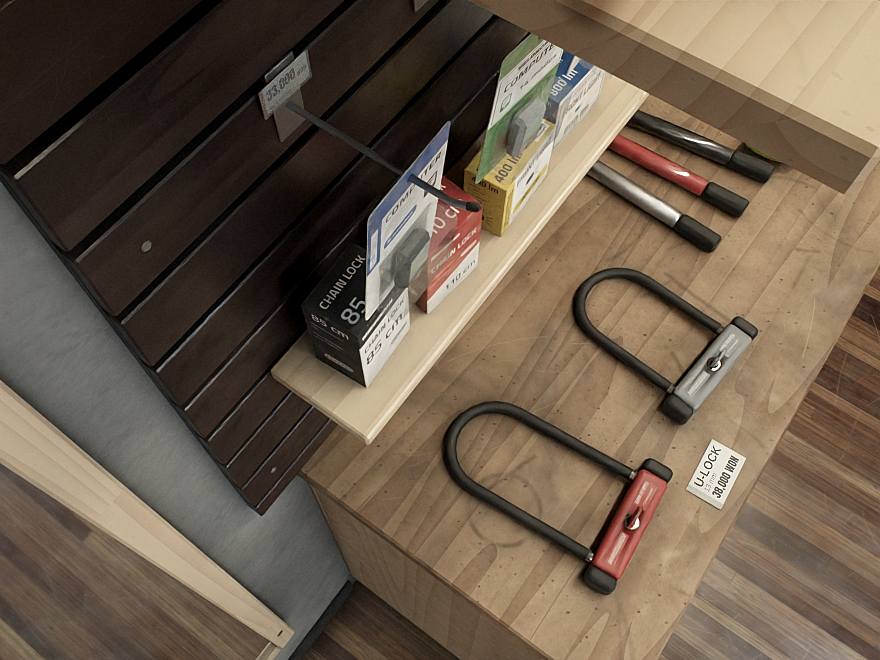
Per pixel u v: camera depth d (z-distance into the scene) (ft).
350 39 1.850
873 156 0.623
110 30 1.273
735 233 3.780
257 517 3.316
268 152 1.821
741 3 0.688
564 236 3.767
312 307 2.136
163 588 2.746
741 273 3.684
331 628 5.665
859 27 0.676
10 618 2.022
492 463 3.281
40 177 1.315
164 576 2.697
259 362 2.369
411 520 3.177
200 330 1.993
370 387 2.391
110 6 1.248
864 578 5.836
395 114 2.236
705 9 0.684
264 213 1.947
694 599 5.765
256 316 2.198
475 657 4.693
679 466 3.280
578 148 2.789
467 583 3.072
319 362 2.426
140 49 1.345
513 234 2.631
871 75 0.653
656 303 3.612
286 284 2.244
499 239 2.622
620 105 2.875
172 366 1.975
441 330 2.475
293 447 3.001
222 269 1.926
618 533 3.054
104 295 1.613
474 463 3.281
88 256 1.512
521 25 0.744
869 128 0.628
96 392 1.900
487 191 2.464
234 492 2.959
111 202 1.485
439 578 3.109
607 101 2.883
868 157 0.625
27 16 1.140
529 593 3.057
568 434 3.282
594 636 2.990
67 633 2.329
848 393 6.473
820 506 6.067
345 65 1.891
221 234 1.842
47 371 1.711
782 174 3.932
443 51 2.272
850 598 5.774
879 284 6.921
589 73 2.625
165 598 2.810
